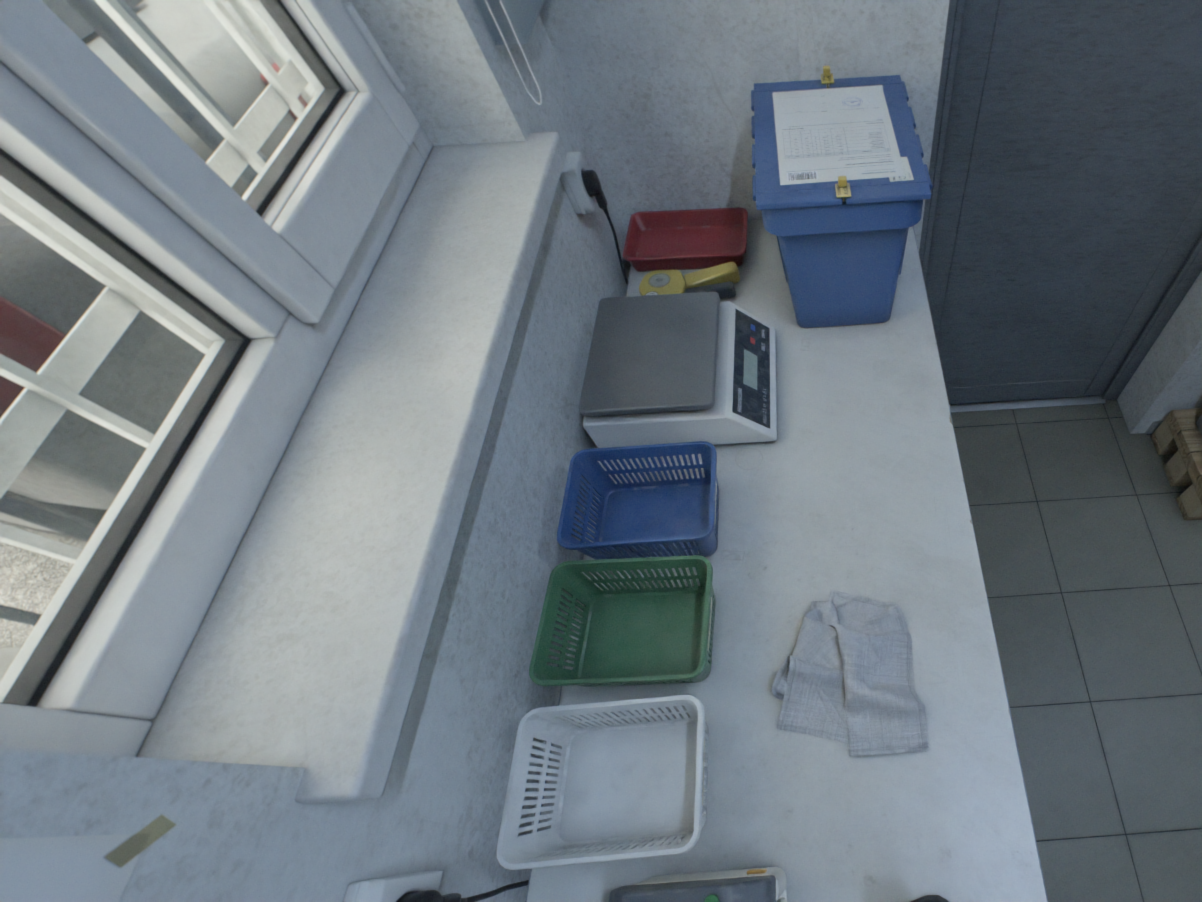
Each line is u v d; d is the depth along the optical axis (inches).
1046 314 65.41
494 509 25.42
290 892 15.13
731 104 37.96
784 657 28.54
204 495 18.07
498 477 25.89
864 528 31.95
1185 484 72.84
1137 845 54.31
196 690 16.83
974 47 41.45
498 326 23.97
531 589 28.03
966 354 70.50
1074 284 61.76
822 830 24.90
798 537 31.74
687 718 26.59
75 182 15.57
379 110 25.65
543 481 29.92
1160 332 68.47
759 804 25.42
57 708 14.66
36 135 14.71
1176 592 66.36
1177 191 52.76
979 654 28.48
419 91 28.14
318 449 20.96
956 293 61.80
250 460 19.58
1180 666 62.29
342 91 25.10
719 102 37.81
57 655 15.12
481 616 23.98
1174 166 50.58
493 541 25.18
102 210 16.29
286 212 21.12
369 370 22.79
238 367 20.21
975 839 24.65
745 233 42.21
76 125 15.40
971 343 68.83
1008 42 41.35
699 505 32.62
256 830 14.38
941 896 23.69
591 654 28.59
